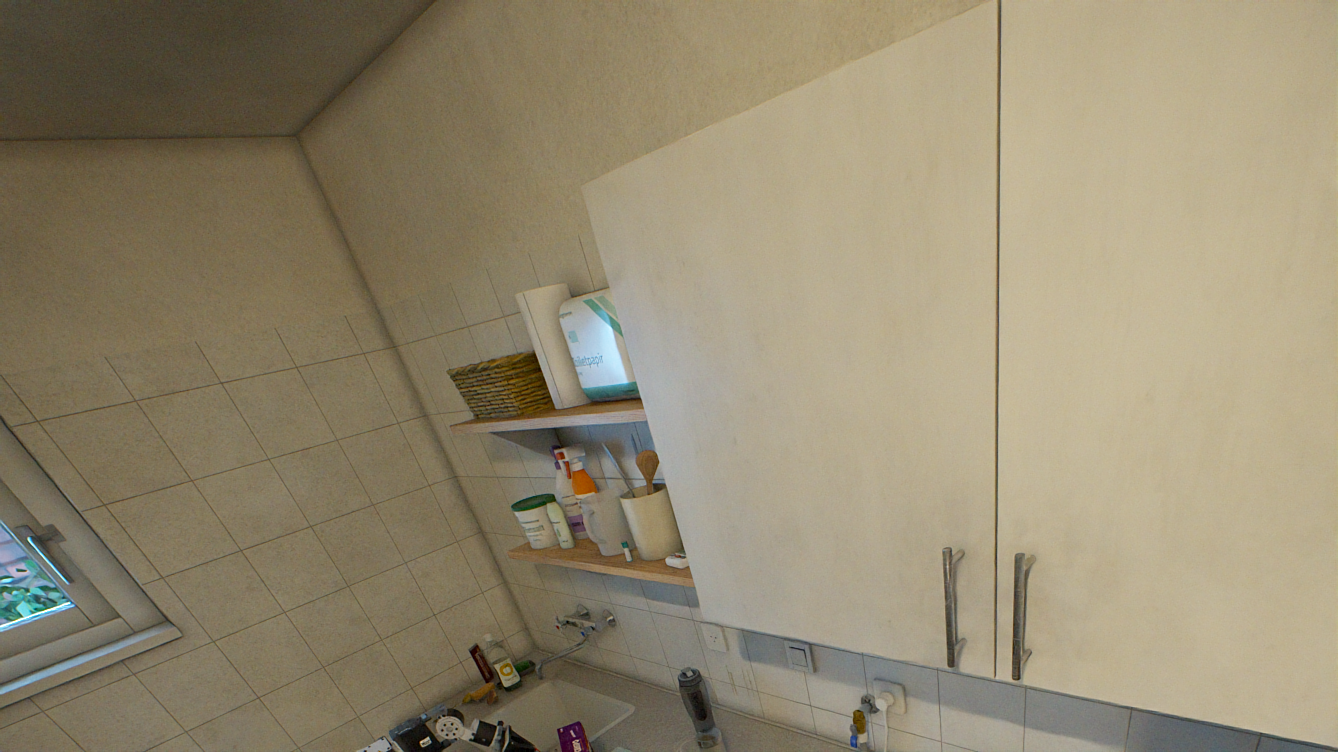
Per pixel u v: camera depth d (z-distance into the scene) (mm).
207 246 1692
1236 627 679
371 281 1931
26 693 1630
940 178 619
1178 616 709
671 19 1010
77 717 1730
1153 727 1178
